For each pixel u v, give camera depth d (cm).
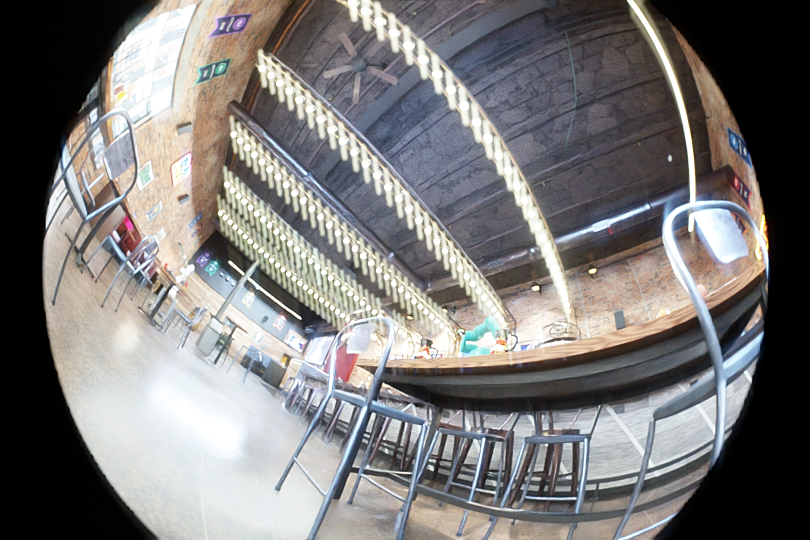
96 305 39.3
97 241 103.3
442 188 527.9
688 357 33.8
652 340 36.8
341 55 320.2
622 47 107.4
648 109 171.0
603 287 450.3
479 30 208.6
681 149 163.4
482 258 641.2
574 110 265.8
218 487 32.0
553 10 130.5
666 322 32.6
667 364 42.0
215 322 394.9
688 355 33.2
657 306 291.8
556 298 553.5
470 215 527.7
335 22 252.7
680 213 19.6
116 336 50.2
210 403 114.1
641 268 372.9
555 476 88.9
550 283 597.1
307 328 1235.4
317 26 259.2
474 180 484.7
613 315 388.2
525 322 585.9
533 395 93.8
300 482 78.2
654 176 260.5
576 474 90.4
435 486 156.6
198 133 362.9
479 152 424.8
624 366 42.8
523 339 556.1
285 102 427.4
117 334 53.2
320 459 141.4
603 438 113.8
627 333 43.0
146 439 20.8
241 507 29.7
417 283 660.1
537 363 63.5
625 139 253.9
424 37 241.1
